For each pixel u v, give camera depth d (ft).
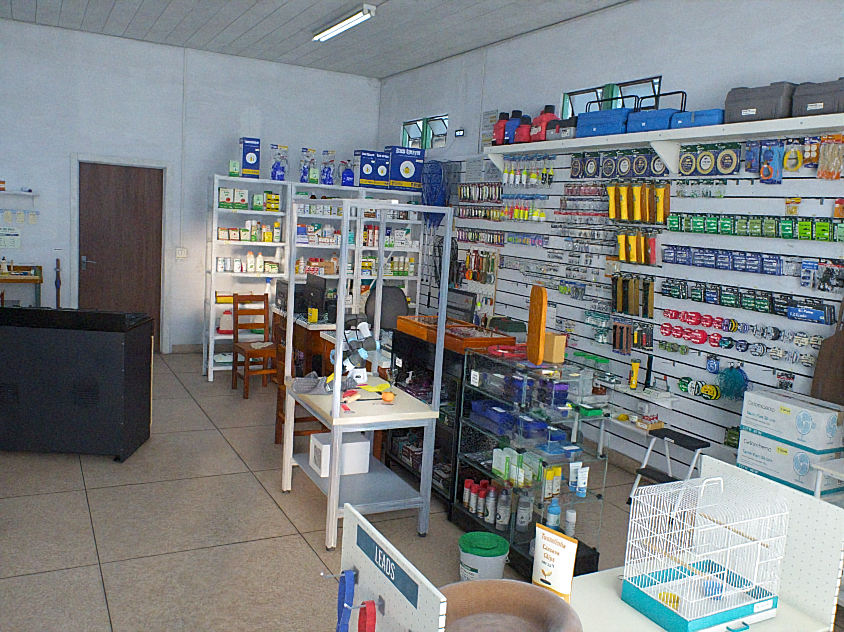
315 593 11.059
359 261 25.447
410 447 15.874
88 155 25.318
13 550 11.761
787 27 13.888
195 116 26.801
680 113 14.964
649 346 16.876
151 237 27.045
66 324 15.315
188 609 10.397
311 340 21.114
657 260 16.618
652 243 16.432
